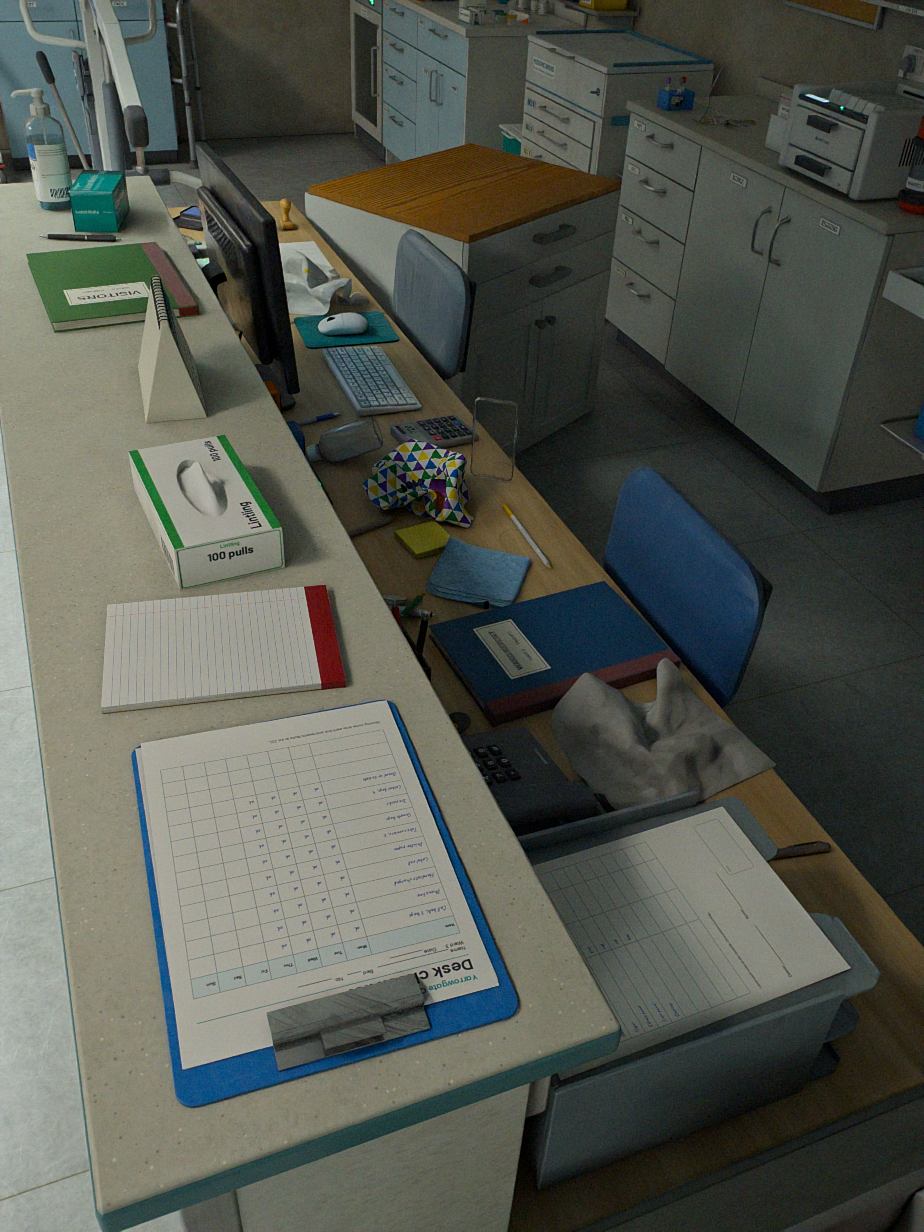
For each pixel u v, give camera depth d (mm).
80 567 1097
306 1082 672
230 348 1538
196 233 2934
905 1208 876
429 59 5293
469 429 2074
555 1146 913
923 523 3326
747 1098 1002
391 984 719
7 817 2223
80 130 5752
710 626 1594
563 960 752
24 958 1961
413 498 1805
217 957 736
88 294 1630
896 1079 1057
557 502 3324
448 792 873
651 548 1723
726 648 1570
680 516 1650
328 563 1123
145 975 727
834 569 3099
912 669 2750
